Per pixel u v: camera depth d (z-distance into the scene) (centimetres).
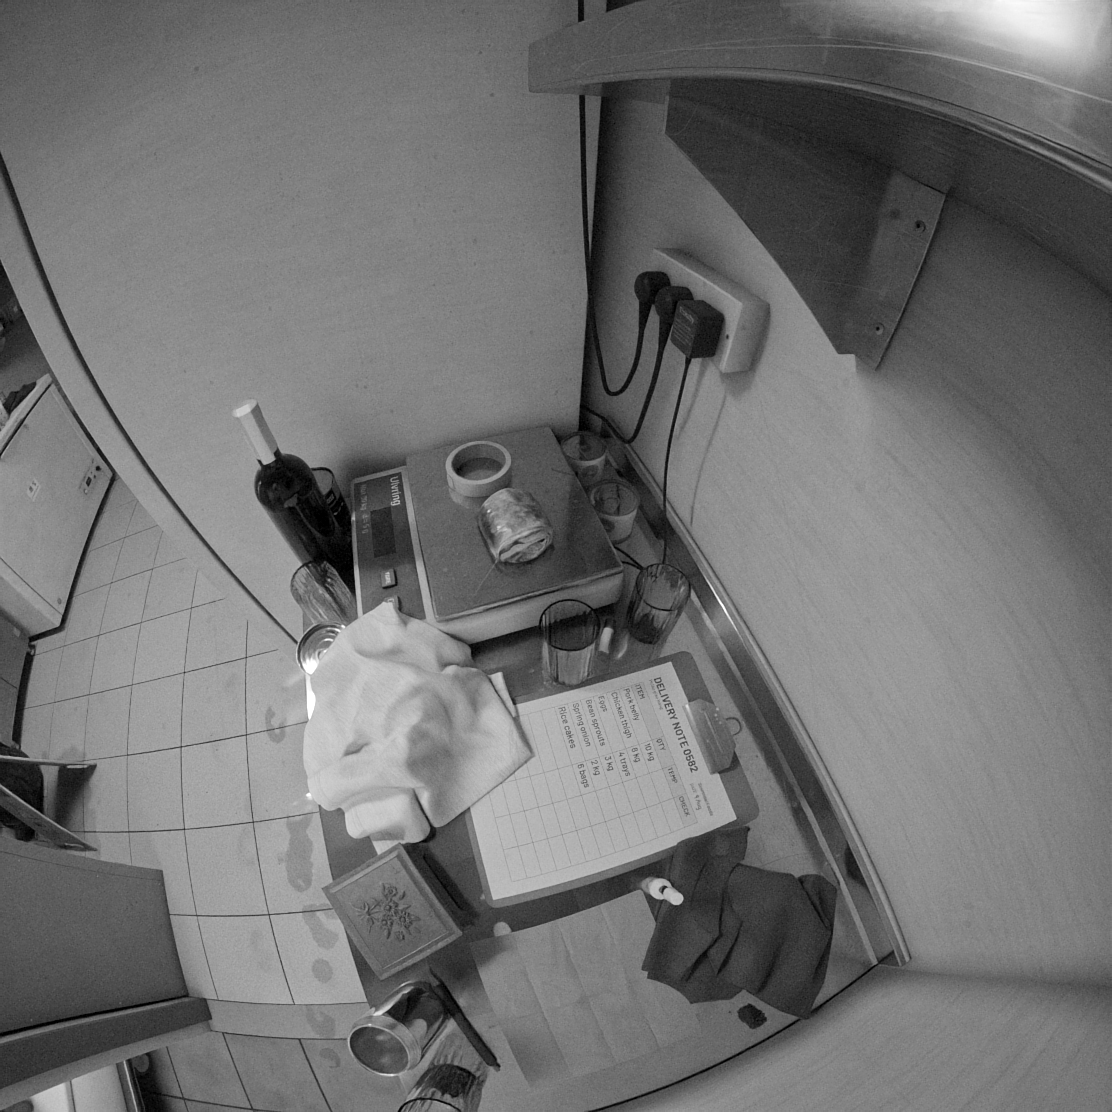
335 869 38.0
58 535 137.4
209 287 39.1
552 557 53.2
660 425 61.4
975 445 20.7
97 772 100.6
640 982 32.2
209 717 122.7
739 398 43.4
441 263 49.3
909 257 20.0
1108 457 11.7
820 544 37.7
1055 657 16.6
